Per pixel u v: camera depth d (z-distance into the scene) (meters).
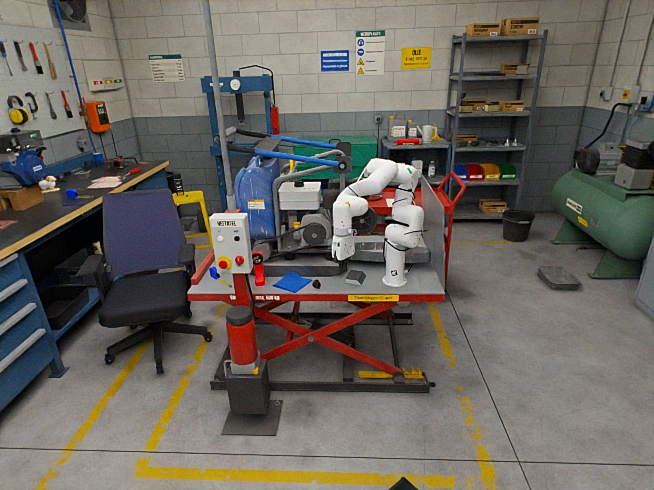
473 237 4.315
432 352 2.638
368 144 4.205
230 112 4.670
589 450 1.950
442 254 2.025
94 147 3.941
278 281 2.189
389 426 2.113
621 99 3.731
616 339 2.702
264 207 2.153
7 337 2.149
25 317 2.269
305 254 2.337
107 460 1.980
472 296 3.245
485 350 2.640
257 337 2.840
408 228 1.985
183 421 2.184
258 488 1.825
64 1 3.654
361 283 2.142
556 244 4.092
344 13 4.209
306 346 2.733
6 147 2.448
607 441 1.992
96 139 4.072
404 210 1.961
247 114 4.668
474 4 4.115
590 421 2.104
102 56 4.178
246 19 4.280
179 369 2.562
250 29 4.316
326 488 1.815
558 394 2.278
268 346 2.745
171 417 2.212
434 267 2.301
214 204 5.132
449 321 2.944
